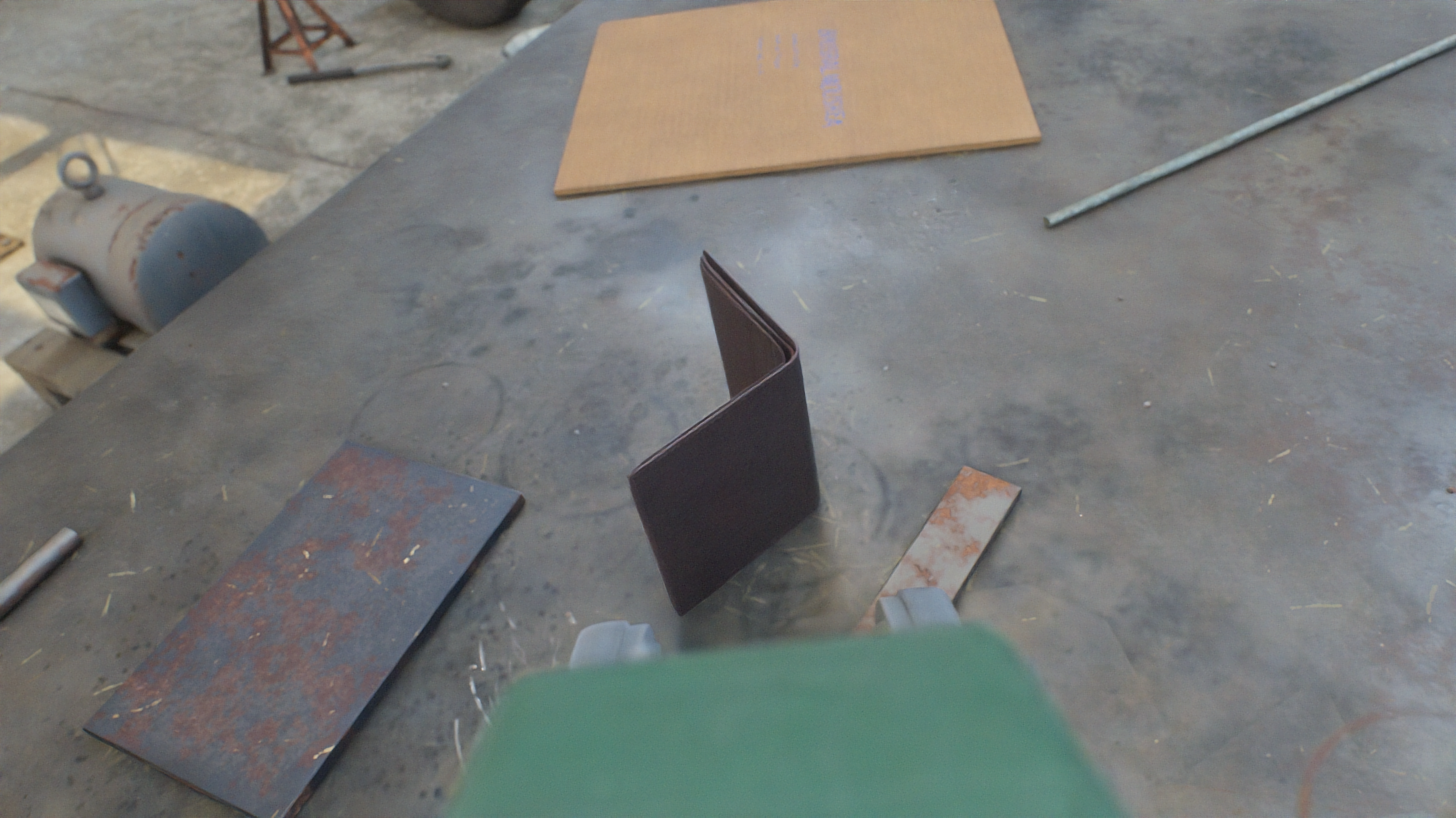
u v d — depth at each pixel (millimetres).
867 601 365
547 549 401
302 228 595
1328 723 312
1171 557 361
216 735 355
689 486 333
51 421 500
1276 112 545
